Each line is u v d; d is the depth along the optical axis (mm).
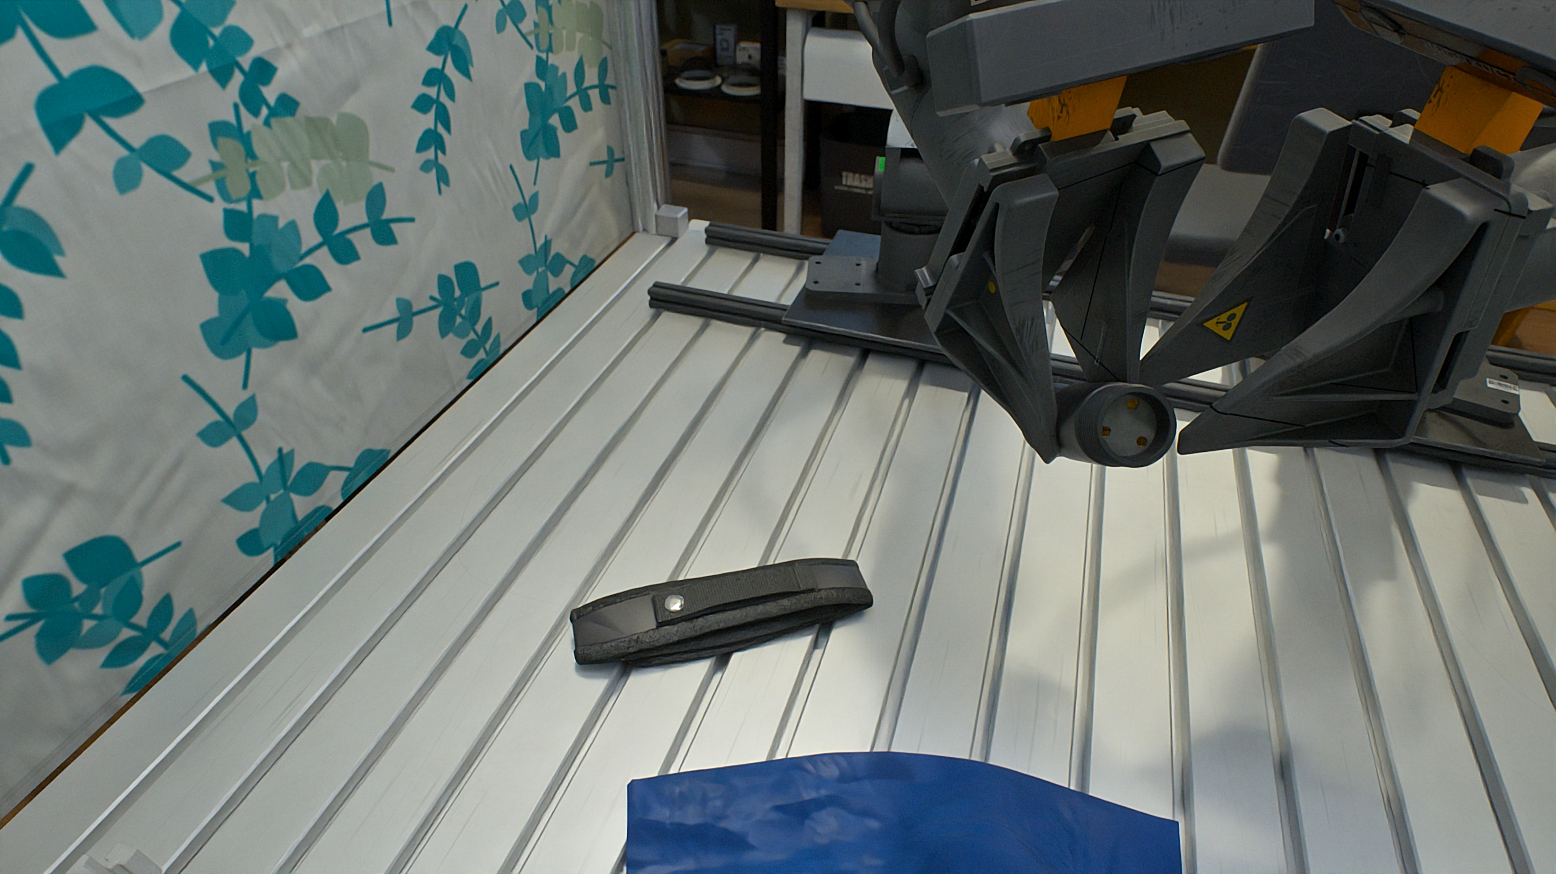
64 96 376
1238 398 308
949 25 246
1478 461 628
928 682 482
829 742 453
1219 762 444
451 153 627
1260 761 445
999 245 296
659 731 458
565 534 574
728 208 2791
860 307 760
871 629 512
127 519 448
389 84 555
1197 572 548
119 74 396
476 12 620
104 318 414
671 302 802
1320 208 315
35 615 414
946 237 342
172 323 448
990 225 301
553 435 669
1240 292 334
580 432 660
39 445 398
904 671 502
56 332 395
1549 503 604
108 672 457
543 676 485
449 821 419
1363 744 453
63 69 374
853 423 670
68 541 421
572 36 744
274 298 506
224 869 401
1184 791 441
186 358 460
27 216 373
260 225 486
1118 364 344
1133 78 2400
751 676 485
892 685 495
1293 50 1276
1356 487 612
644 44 816
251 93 463
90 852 407
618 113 852
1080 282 357
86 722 451
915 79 344
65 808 424
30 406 391
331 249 539
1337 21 1240
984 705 484
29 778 429
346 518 586
